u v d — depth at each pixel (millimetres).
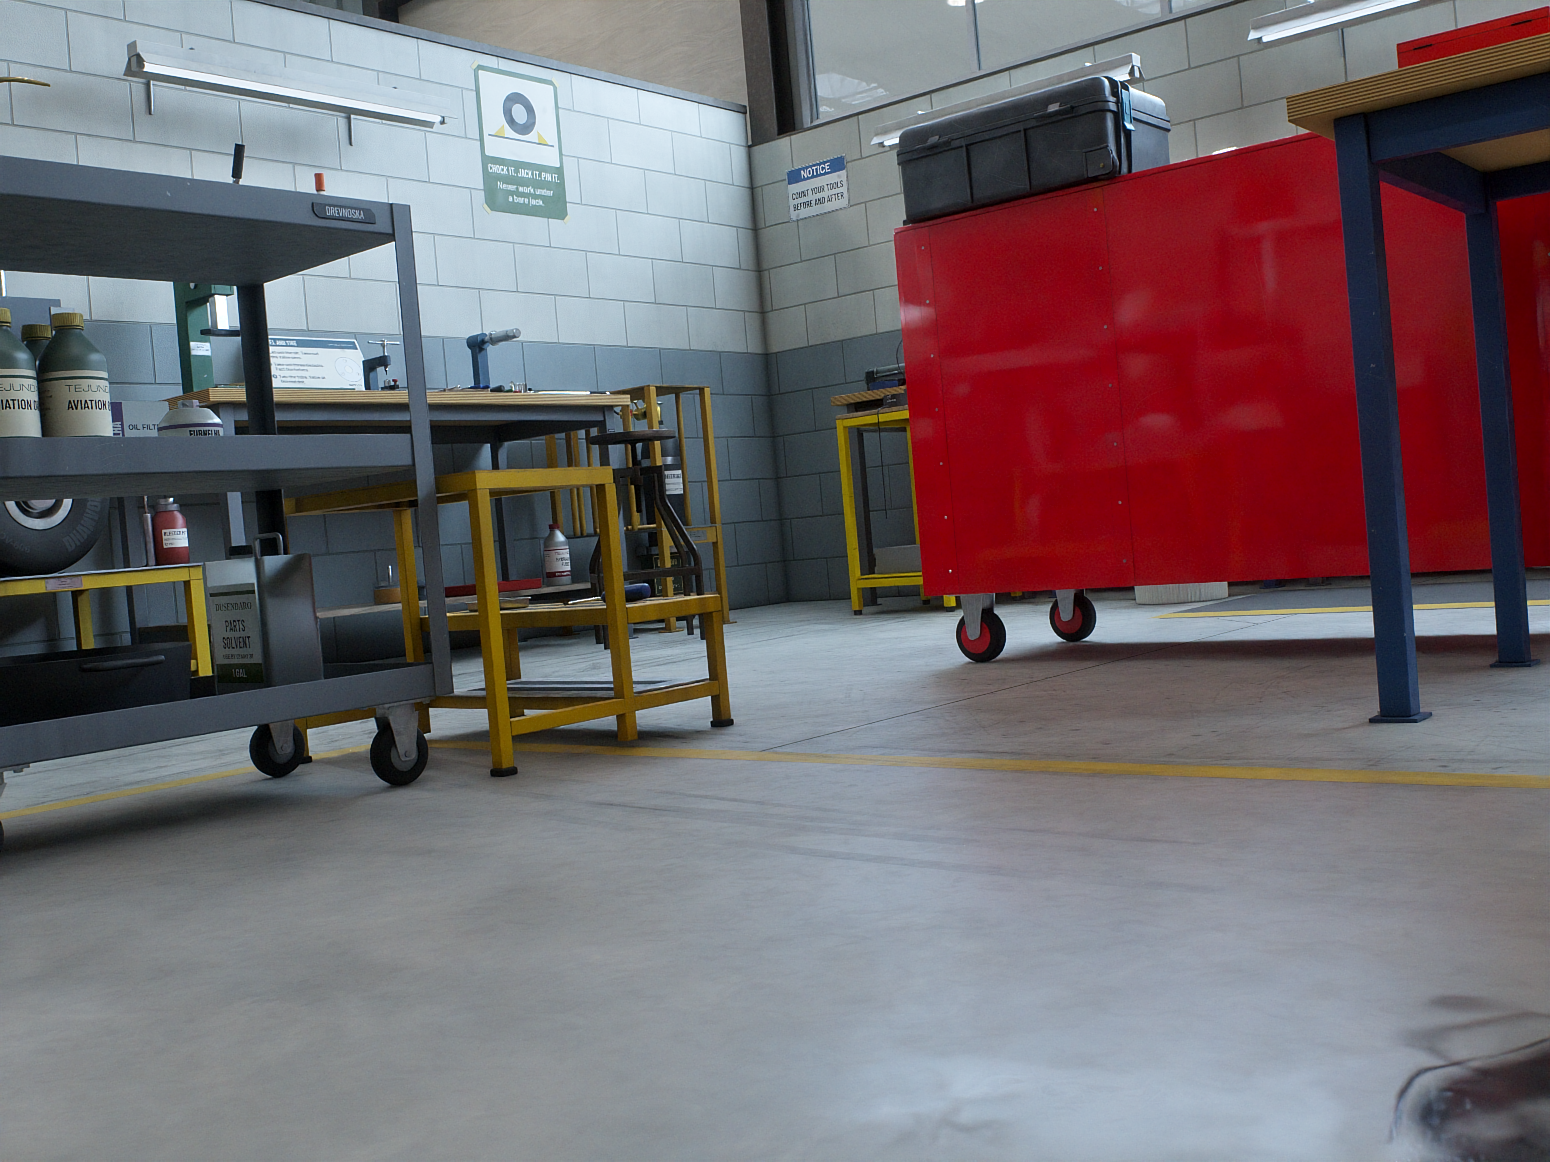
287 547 2674
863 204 7050
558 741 2775
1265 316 3020
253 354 2675
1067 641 3943
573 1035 1079
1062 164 3249
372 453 2312
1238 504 3087
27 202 1950
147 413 2329
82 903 1674
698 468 7075
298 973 1307
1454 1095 832
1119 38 6172
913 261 3543
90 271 2411
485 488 2388
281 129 5464
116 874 1830
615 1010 1130
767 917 1369
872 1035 1026
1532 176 2571
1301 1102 845
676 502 6610
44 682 1992
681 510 6629
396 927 1447
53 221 2064
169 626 4720
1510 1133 776
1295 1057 914
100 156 4937
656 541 6612
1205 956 1135
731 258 7323
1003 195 3350
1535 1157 745
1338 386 2938
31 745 1897
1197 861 1435
